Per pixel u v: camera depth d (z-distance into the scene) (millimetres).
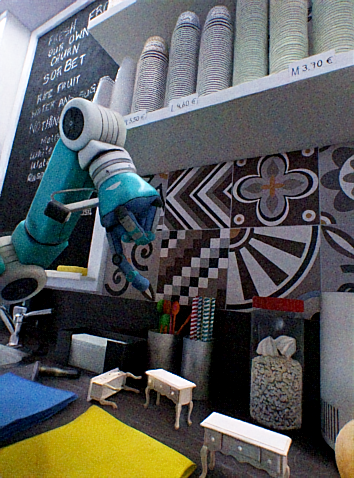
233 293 690
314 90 488
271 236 673
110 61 1180
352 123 565
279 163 704
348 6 489
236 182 754
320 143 646
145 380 612
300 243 635
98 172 335
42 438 345
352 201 600
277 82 489
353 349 384
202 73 619
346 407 378
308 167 664
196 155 764
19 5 1501
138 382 613
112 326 837
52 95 1372
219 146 706
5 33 1520
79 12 1428
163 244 832
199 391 542
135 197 310
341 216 604
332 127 584
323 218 622
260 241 684
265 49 583
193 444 379
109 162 331
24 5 1498
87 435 365
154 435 393
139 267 859
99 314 874
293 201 665
